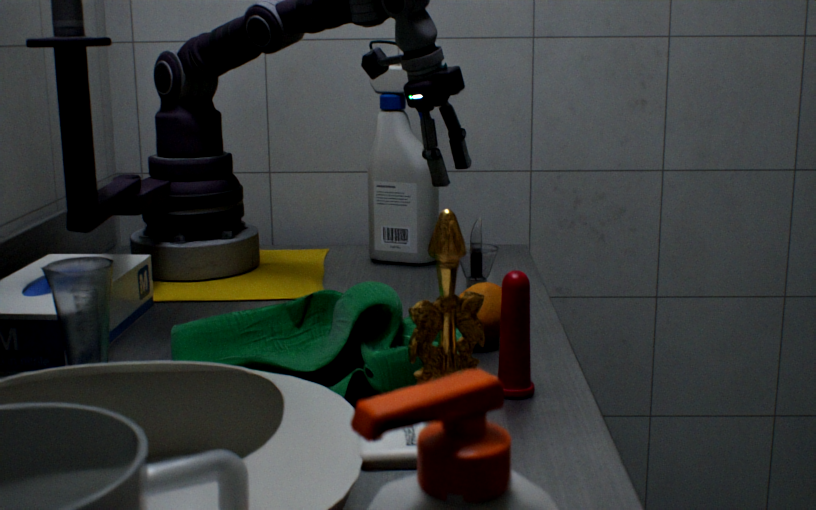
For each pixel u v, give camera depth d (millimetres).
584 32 1383
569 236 1450
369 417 311
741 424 1507
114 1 1396
